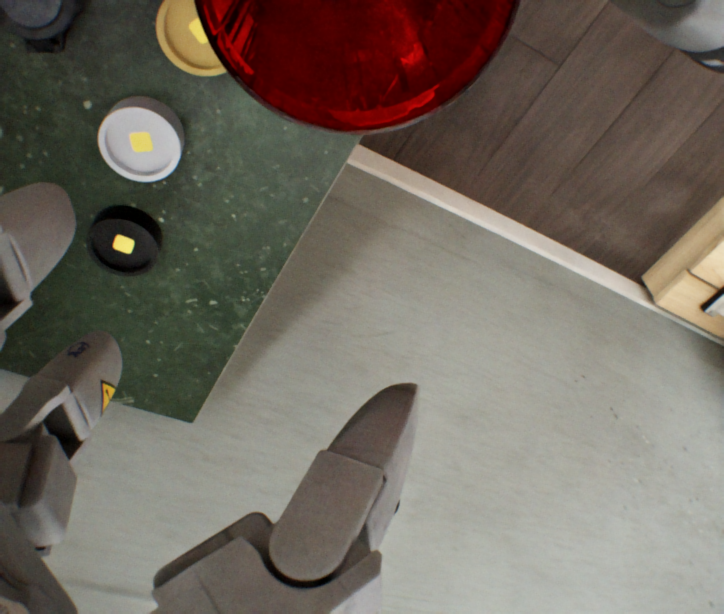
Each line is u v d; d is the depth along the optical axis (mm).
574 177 1281
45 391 170
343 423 660
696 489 959
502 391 864
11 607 81
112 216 352
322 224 931
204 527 492
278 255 398
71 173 345
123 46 297
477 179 1271
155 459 512
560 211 1341
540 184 1289
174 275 403
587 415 942
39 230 151
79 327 430
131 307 420
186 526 484
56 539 153
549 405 904
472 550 624
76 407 178
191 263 397
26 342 437
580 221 1364
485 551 632
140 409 539
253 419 600
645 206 1345
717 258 1322
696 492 952
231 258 397
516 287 1136
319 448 617
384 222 1042
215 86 317
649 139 1226
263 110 328
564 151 1236
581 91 1146
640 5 416
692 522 882
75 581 409
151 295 414
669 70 1122
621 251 1433
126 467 493
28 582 93
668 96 1160
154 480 498
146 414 539
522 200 1315
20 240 144
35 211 150
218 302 422
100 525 447
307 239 880
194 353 456
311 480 113
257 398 622
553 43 1078
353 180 1096
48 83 307
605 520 776
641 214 1360
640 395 1093
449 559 600
